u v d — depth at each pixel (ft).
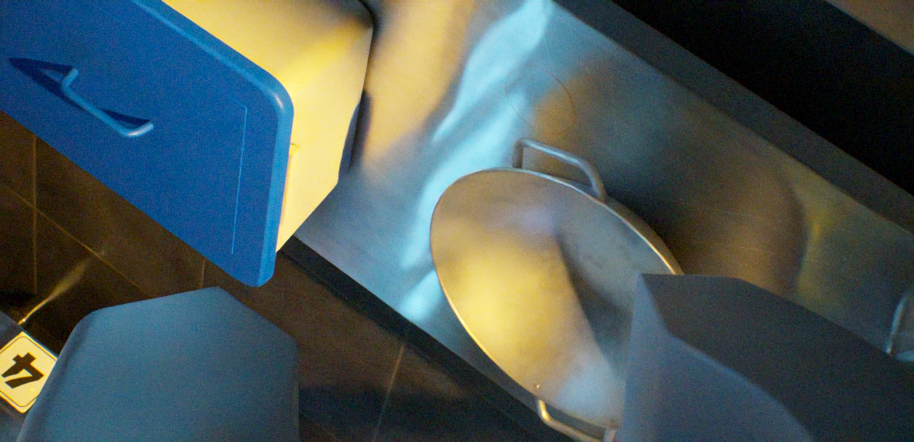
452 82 5.167
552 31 4.767
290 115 4.868
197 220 5.468
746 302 0.600
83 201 8.540
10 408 3.523
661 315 0.579
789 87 5.244
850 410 0.495
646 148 4.816
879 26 1.579
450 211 5.171
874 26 1.583
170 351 0.543
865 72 5.029
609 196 4.848
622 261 5.163
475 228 5.263
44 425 0.485
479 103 5.148
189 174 5.328
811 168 4.483
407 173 5.585
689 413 0.551
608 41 4.656
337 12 5.133
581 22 4.676
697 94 4.575
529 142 4.691
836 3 1.594
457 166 5.399
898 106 5.029
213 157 5.181
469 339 5.942
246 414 0.485
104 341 0.558
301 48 4.993
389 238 5.873
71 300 9.316
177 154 5.300
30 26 5.385
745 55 5.277
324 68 5.031
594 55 4.722
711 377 0.534
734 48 5.287
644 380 0.608
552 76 4.878
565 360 5.391
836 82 5.119
